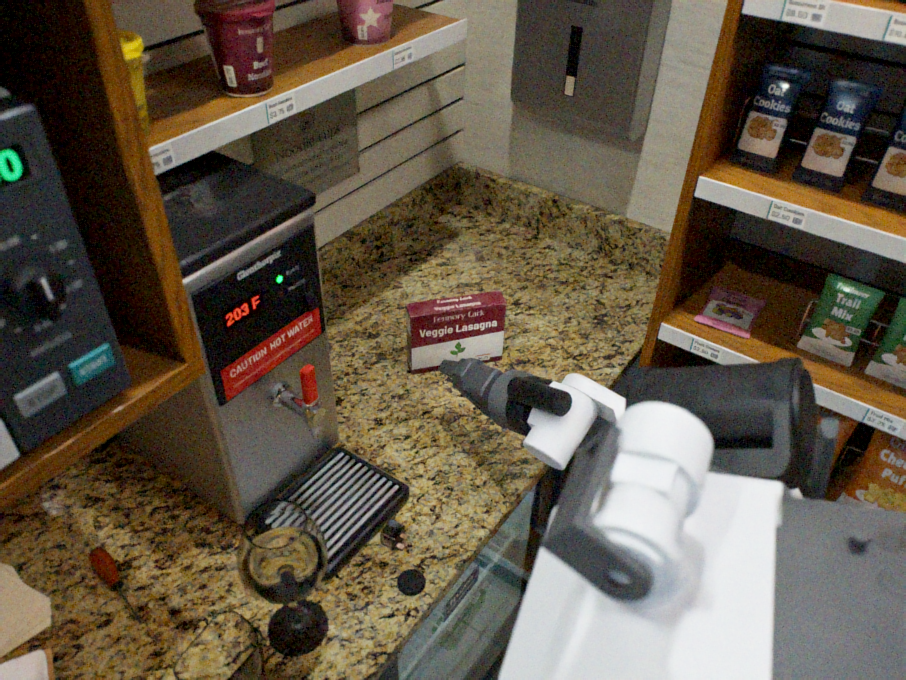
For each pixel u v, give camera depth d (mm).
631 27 1304
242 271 864
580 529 412
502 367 1387
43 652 897
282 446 1078
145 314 738
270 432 1040
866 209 1040
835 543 517
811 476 580
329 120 1366
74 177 673
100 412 688
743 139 1112
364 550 1075
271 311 935
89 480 1159
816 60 1232
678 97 1419
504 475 1188
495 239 1728
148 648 954
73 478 1161
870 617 471
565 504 452
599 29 1339
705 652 469
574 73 1411
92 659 941
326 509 1122
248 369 941
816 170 1072
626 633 487
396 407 1299
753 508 551
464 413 1292
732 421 635
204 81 1019
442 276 1608
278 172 1312
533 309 1526
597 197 1640
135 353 752
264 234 882
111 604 1000
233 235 838
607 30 1332
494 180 1743
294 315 975
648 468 457
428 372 1371
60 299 573
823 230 1030
